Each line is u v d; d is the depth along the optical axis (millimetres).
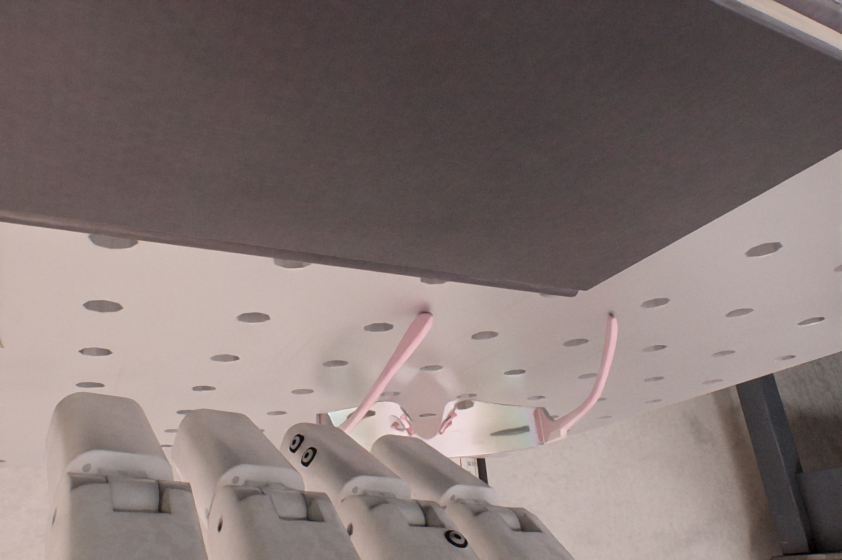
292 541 81
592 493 943
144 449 91
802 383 1289
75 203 136
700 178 150
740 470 1108
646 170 144
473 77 111
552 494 910
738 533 1049
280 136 121
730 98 123
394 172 136
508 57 108
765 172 150
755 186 155
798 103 126
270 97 111
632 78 115
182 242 157
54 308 226
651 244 181
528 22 101
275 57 103
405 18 98
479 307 262
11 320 232
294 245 162
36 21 92
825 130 136
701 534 1011
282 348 288
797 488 1006
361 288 234
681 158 141
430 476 122
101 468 87
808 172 186
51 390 315
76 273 203
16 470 630
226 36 98
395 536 92
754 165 146
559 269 191
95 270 202
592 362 357
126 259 197
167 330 255
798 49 112
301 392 364
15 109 109
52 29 94
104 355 276
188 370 305
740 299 282
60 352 267
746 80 119
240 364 303
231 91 109
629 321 296
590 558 898
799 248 236
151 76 104
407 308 256
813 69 117
